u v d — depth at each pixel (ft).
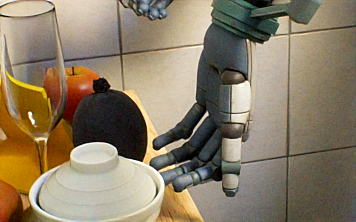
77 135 3.012
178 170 2.770
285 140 4.536
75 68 3.527
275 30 2.686
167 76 4.230
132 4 3.377
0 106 3.219
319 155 4.624
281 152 4.559
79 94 3.415
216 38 2.682
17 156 3.254
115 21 4.058
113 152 2.556
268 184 4.615
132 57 4.147
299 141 4.559
